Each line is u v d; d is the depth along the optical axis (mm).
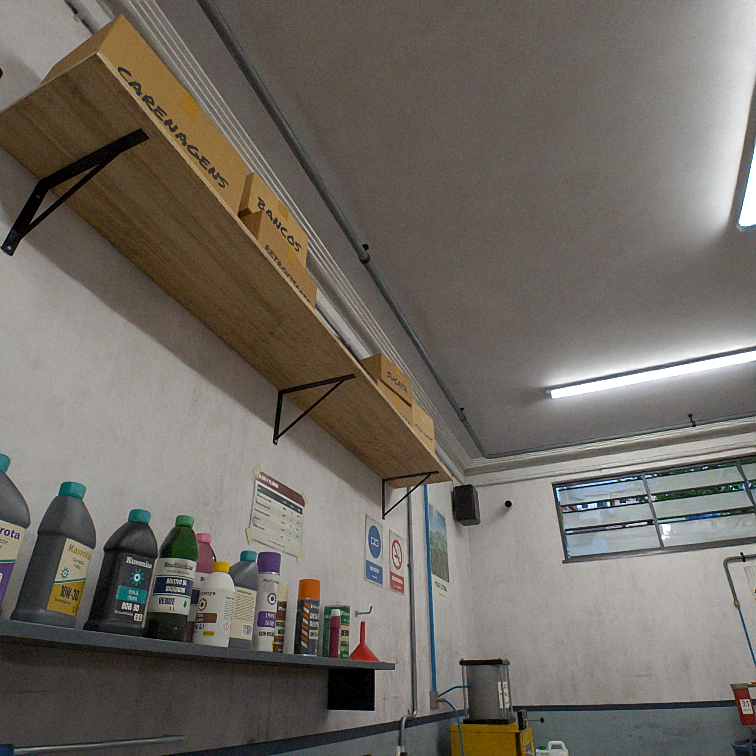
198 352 1406
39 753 745
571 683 3219
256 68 1529
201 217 1116
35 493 892
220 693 1204
